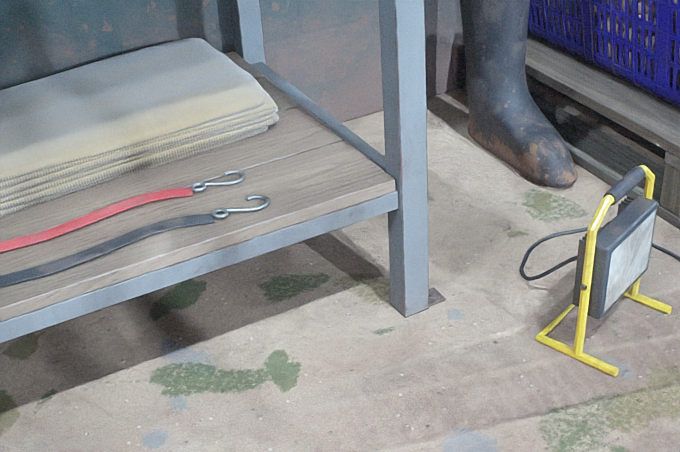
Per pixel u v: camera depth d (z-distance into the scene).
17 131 1.172
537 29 1.680
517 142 1.521
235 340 1.230
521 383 1.120
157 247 1.035
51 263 1.014
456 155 1.625
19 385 1.175
